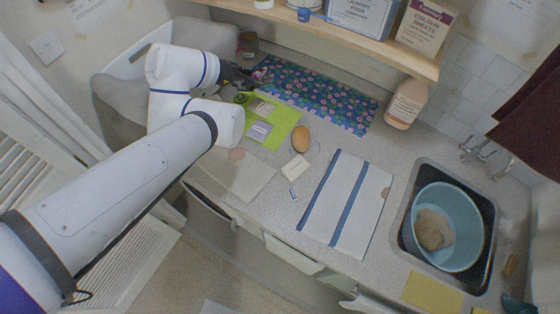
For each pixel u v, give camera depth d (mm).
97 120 818
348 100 933
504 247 642
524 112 280
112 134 921
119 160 264
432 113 838
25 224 139
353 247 655
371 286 607
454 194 792
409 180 766
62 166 577
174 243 1487
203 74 545
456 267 660
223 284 1394
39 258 136
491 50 532
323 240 665
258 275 1426
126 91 635
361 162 786
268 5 637
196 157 420
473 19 507
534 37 432
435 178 830
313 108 906
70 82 642
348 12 551
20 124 418
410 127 880
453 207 820
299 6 627
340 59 911
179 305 1311
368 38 583
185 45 801
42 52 507
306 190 747
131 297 1249
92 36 632
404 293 590
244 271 1436
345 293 1234
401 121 832
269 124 853
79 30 580
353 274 625
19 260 122
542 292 391
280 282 1411
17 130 416
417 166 793
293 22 613
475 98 675
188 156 383
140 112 605
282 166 757
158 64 454
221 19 1060
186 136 384
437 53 576
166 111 505
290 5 641
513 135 319
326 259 646
